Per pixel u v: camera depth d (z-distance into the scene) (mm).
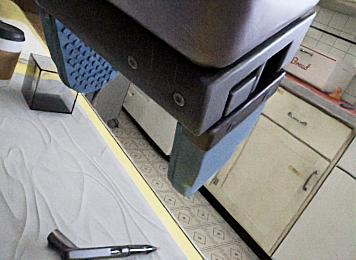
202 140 93
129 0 71
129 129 2474
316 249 1386
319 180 1414
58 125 530
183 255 380
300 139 1504
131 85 2521
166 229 410
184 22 63
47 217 341
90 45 99
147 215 419
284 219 1515
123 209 410
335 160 1373
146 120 2328
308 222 1424
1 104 510
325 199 1374
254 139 1688
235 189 1759
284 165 1545
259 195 1640
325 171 1395
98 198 408
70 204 376
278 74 107
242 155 1740
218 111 83
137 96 2440
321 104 1394
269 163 1609
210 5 56
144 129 2339
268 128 1619
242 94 89
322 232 1372
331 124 1378
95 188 424
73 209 370
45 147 457
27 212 335
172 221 431
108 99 2054
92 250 293
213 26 59
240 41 64
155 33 72
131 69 89
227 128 96
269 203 1592
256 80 93
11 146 424
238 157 1760
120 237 363
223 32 60
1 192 345
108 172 470
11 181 366
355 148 1296
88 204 390
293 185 1501
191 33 63
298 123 1496
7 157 401
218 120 91
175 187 129
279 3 66
